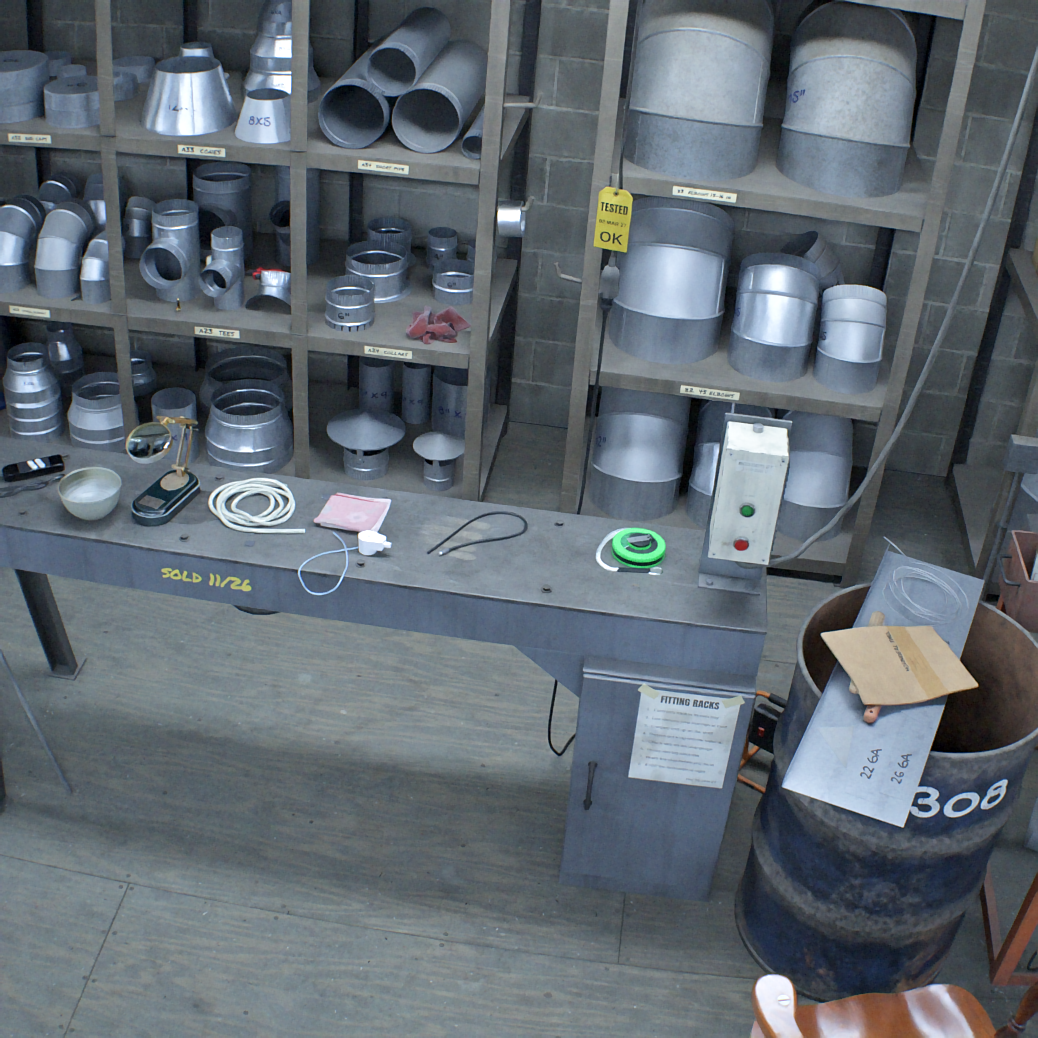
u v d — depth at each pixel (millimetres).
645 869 3258
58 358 4770
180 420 3017
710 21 3743
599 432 4552
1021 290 4335
